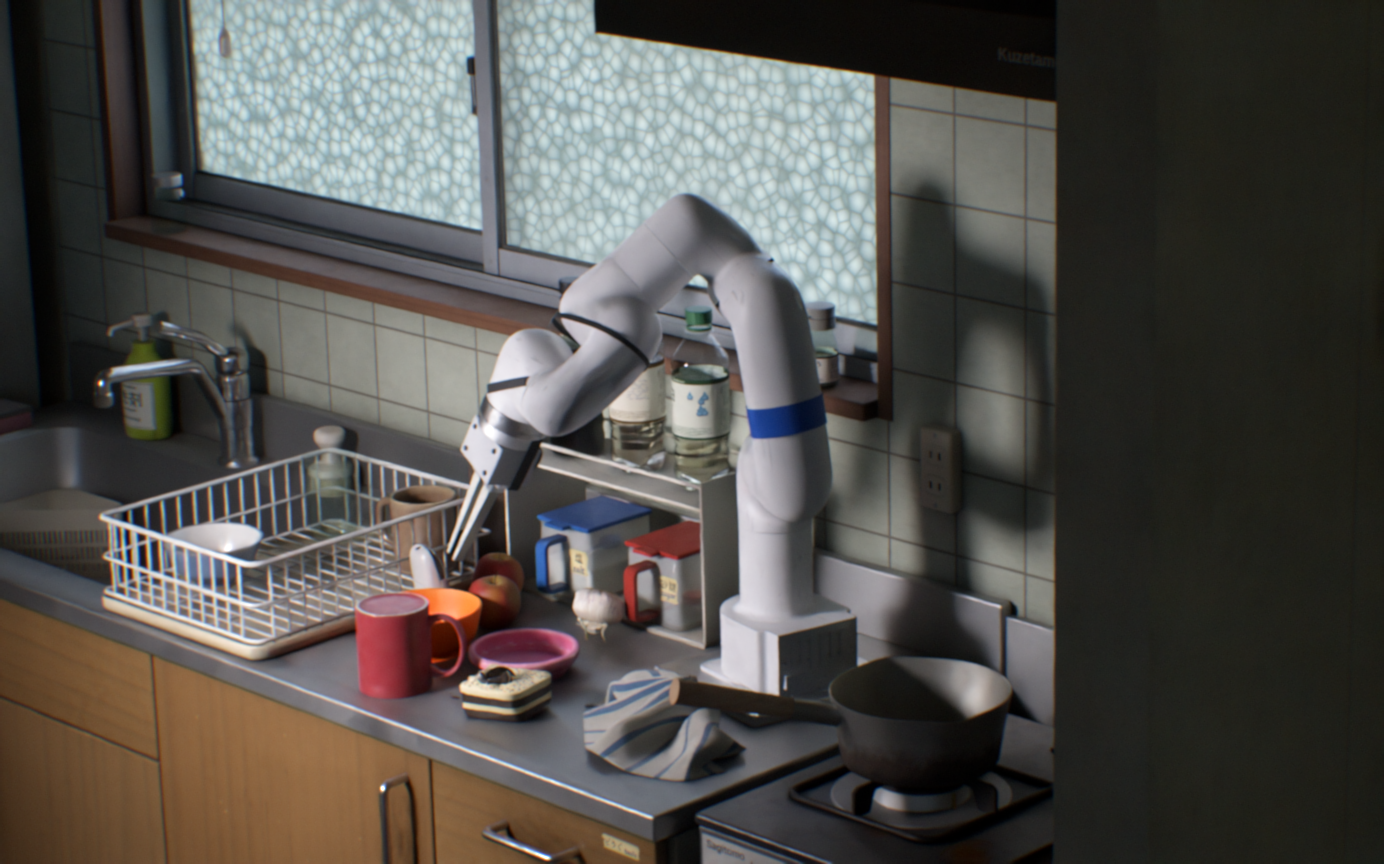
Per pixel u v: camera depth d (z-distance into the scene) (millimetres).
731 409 4163
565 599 4195
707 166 4209
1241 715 2979
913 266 3904
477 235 4575
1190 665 2913
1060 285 2852
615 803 3601
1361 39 2919
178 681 4138
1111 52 2762
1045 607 3875
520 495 4240
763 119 4125
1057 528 2912
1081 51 2783
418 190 4659
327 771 3964
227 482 4761
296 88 4797
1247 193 2847
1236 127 2820
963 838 3489
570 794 3648
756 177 4154
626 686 3786
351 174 4752
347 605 4201
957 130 3813
